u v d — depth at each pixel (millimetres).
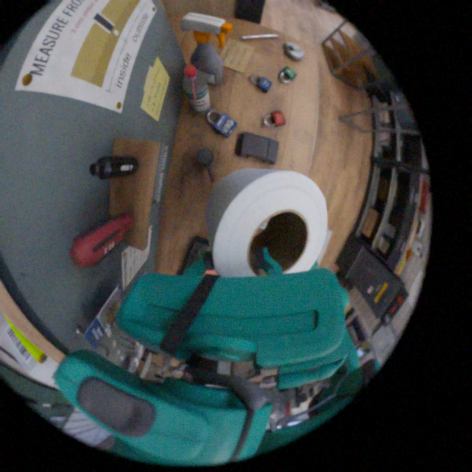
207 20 101
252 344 62
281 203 123
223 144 366
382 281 371
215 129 357
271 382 910
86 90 85
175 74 242
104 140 140
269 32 195
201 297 105
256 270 150
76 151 107
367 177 797
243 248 137
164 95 236
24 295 60
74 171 112
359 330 887
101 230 126
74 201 122
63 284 115
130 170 145
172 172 416
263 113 315
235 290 106
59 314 103
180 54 218
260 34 209
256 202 124
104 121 128
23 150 53
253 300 92
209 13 222
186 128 370
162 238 491
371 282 519
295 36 513
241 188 128
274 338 61
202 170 399
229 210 128
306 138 304
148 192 168
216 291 111
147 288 134
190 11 222
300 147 318
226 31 112
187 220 453
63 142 89
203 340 68
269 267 127
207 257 165
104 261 199
